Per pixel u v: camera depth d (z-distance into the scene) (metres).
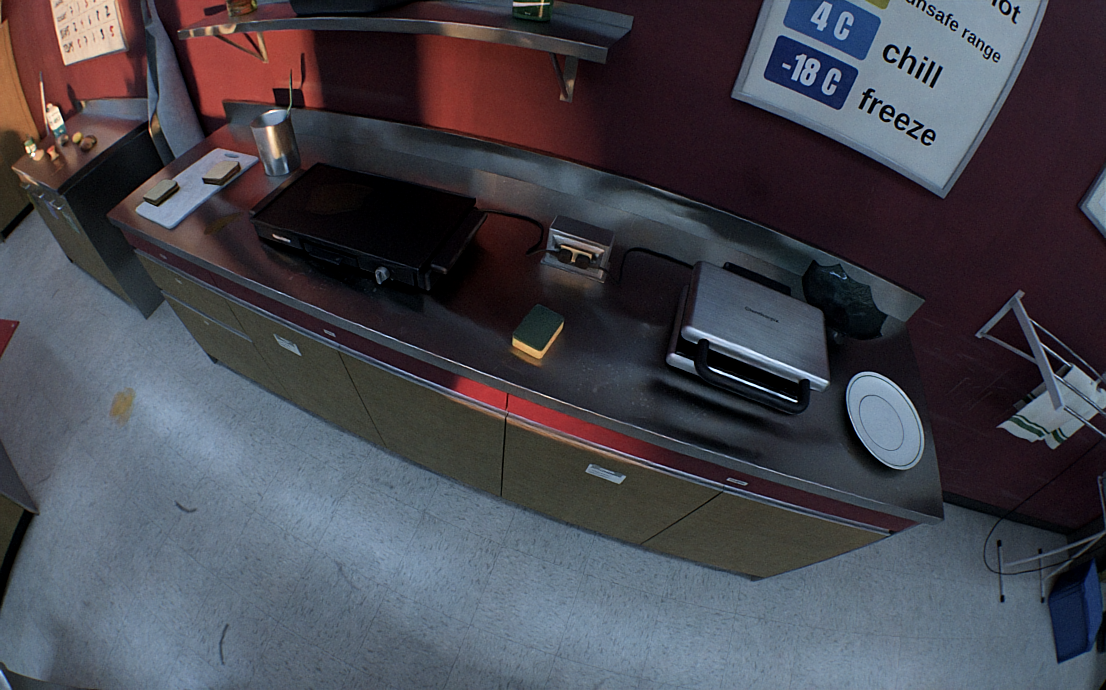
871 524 0.781
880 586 1.344
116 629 0.854
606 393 0.760
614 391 0.765
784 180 0.909
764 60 0.718
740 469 0.721
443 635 1.171
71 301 1.693
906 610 1.264
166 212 0.925
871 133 0.727
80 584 0.889
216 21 0.786
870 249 0.936
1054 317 0.751
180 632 0.953
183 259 0.943
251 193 1.016
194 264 0.935
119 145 1.250
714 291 0.779
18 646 0.506
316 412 1.466
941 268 0.871
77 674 0.639
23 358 1.377
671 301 0.925
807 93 0.731
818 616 1.277
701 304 0.753
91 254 1.409
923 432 0.778
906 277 0.941
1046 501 1.290
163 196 0.945
